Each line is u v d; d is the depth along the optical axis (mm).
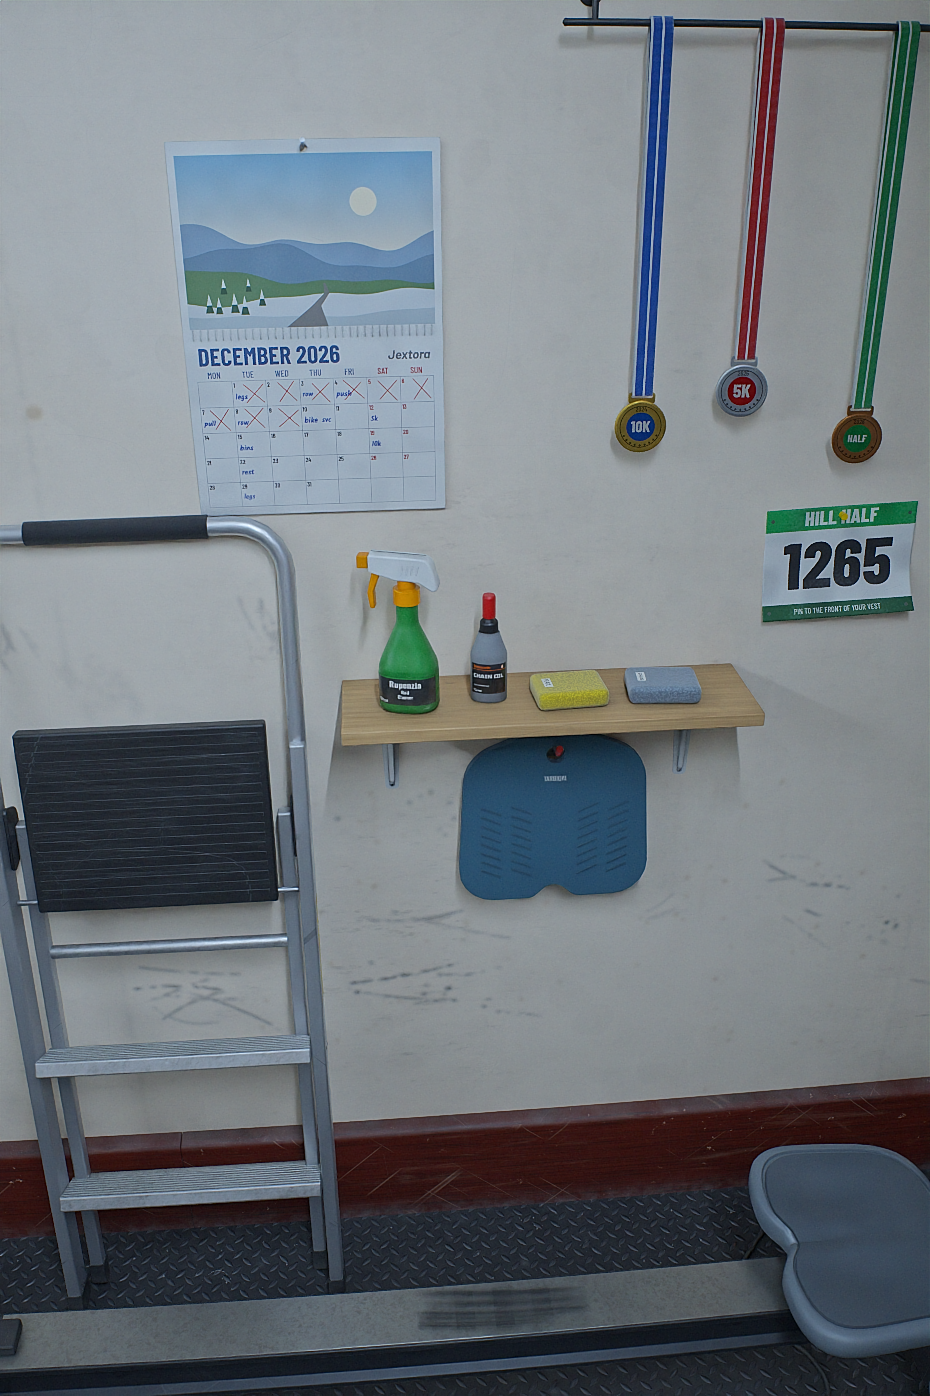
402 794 1637
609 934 1776
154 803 1533
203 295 1322
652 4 1233
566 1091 1911
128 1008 1761
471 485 1451
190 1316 1491
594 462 1452
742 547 1518
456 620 1529
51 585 1461
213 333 1341
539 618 1538
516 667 1566
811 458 1473
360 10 1213
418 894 1713
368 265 1323
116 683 1527
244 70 1229
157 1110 1856
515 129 1277
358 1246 1904
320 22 1215
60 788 1516
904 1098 1946
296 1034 1703
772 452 1465
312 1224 1819
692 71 1266
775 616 1553
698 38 1251
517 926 1754
